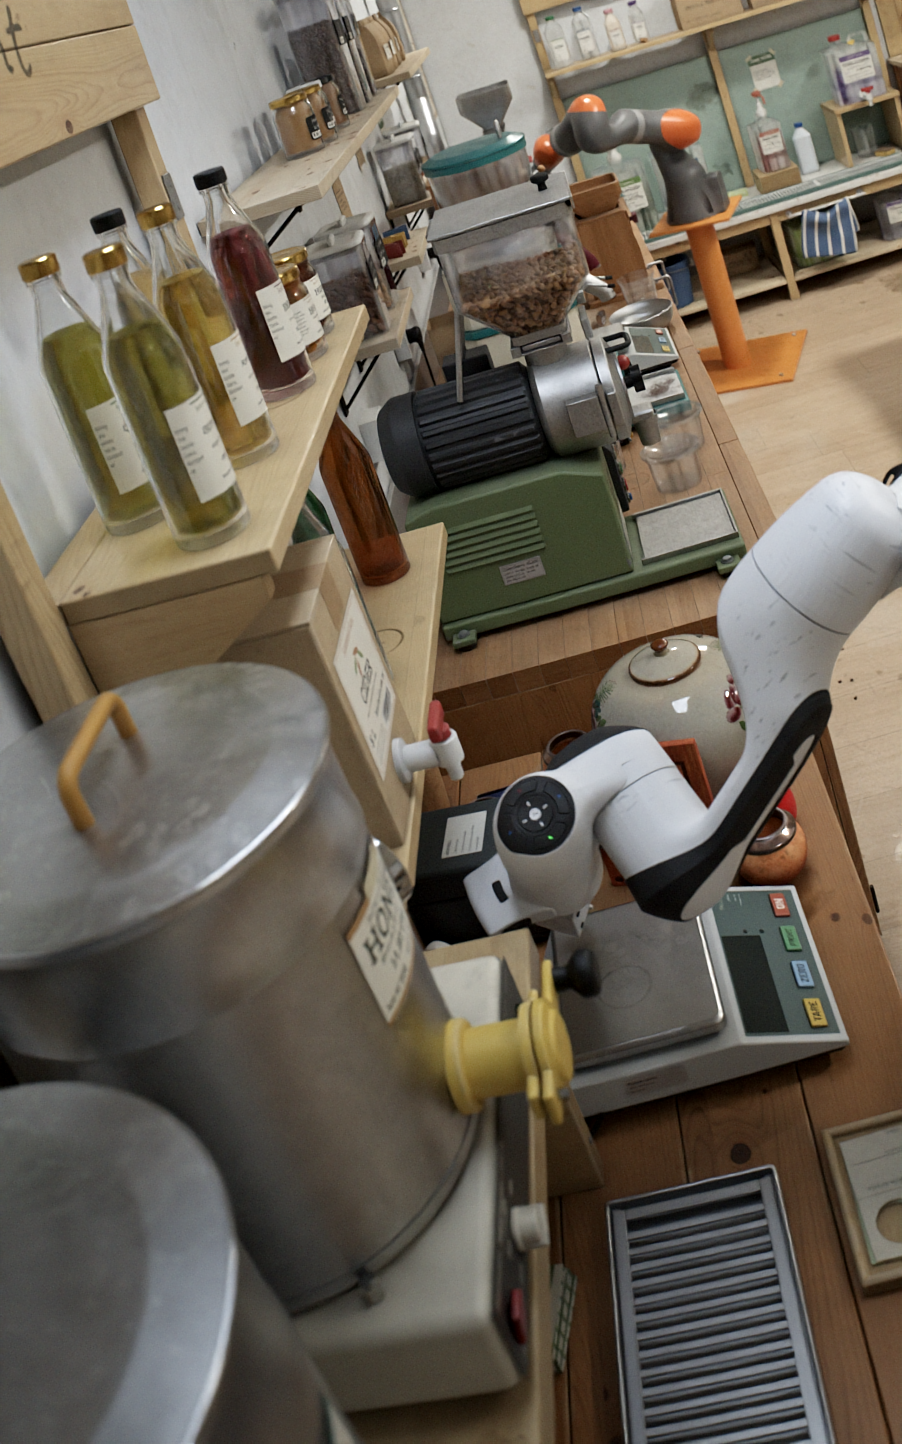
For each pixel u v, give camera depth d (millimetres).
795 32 6052
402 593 1537
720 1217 997
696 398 2811
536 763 1775
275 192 1876
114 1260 412
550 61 6132
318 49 2723
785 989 1188
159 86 1852
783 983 1197
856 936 1279
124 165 1603
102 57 1418
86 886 624
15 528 951
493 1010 859
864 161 5955
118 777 714
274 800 663
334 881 684
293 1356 440
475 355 2164
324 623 1050
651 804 1062
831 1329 889
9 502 955
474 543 2058
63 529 1135
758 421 4659
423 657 1371
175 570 973
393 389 2937
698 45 6100
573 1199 1076
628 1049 1136
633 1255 988
